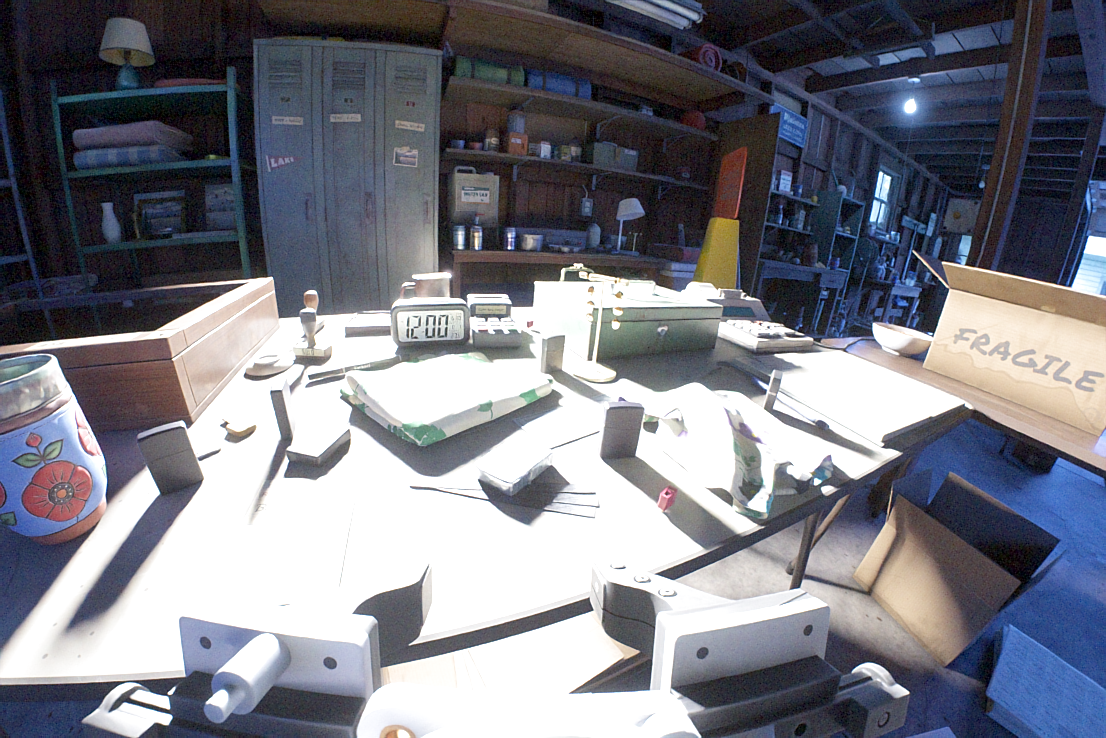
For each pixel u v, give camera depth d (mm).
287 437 333
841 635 803
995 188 835
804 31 2149
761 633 69
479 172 2323
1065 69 1392
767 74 2704
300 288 1763
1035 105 699
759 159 2447
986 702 555
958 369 652
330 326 703
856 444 390
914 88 2432
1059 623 680
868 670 65
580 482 317
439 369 486
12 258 1075
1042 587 811
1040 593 792
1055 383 477
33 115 1202
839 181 3283
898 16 1245
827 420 447
